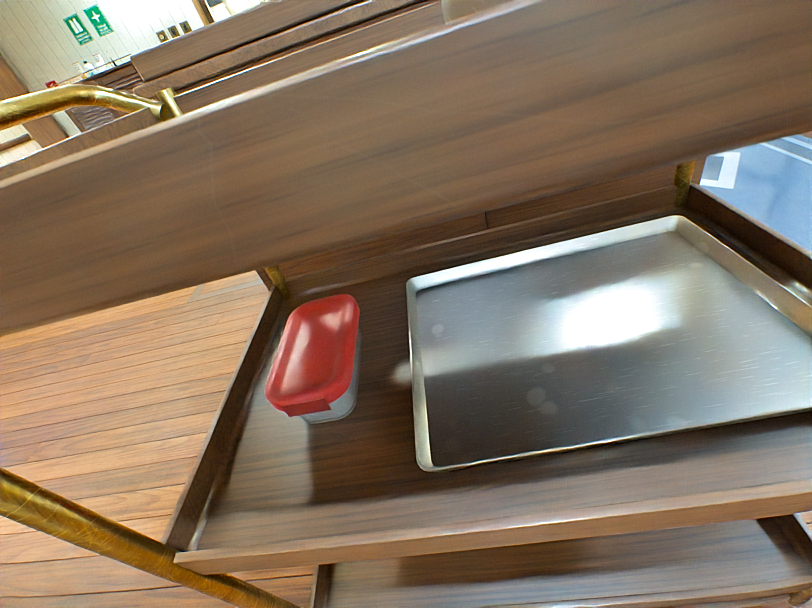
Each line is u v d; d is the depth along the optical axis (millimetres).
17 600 908
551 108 84
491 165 92
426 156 91
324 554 298
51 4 2973
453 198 98
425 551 295
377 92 81
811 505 245
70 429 1374
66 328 2084
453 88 81
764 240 417
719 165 1499
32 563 979
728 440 295
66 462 1243
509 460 328
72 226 102
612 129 87
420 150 90
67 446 1305
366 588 559
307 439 412
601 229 554
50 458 1282
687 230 484
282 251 109
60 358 1828
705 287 414
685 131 87
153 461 1139
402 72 79
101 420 1364
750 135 88
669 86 81
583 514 256
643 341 384
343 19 489
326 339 436
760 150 1500
